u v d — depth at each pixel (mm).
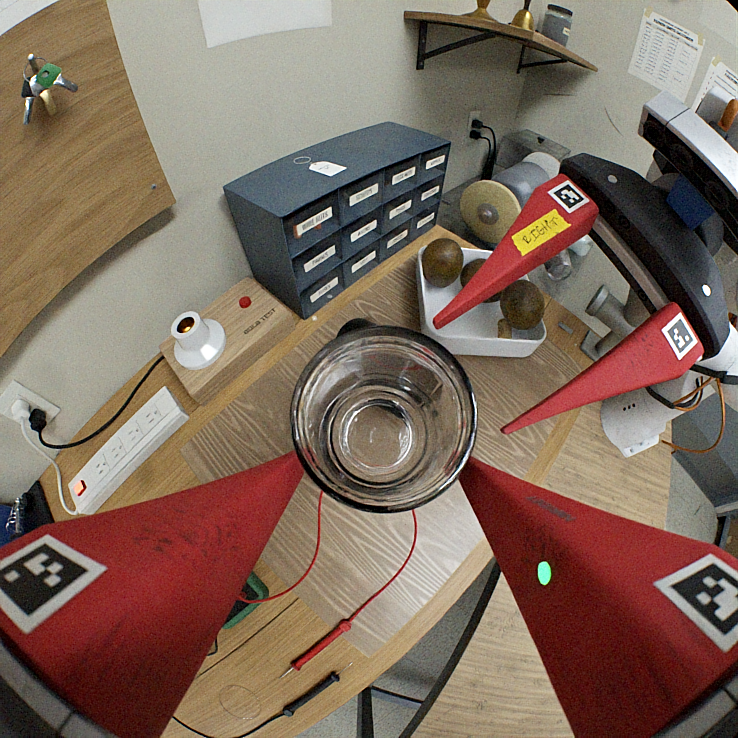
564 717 277
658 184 102
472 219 633
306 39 284
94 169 215
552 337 505
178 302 477
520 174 578
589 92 588
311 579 334
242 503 68
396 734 692
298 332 507
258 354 472
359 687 261
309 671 272
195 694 235
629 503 502
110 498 367
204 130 308
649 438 560
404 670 860
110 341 403
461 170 890
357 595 324
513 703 323
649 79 384
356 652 287
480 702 335
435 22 334
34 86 84
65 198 207
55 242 227
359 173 382
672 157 74
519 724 291
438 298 526
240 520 65
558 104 709
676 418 1150
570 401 126
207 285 506
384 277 563
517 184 581
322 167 391
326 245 488
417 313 523
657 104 62
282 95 344
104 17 88
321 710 241
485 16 277
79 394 396
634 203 108
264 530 80
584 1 307
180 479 390
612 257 145
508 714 310
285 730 220
